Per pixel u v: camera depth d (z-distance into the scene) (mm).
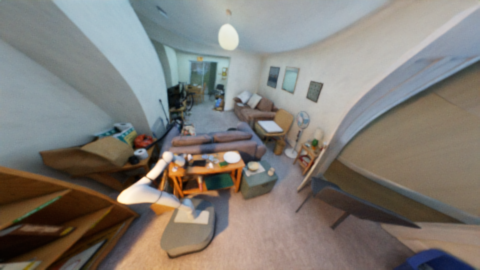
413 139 2055
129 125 1349
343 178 2251
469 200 1973
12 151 952
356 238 1407
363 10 1501
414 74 1068
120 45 1311
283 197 1762
